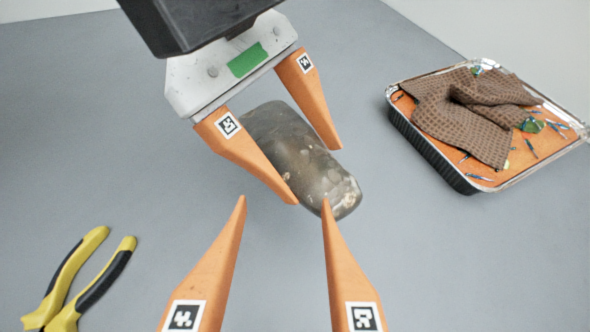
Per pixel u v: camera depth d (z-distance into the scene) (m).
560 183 0.462
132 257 0.332
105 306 0.299
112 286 0.312
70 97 0.487
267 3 0.111
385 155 0.467
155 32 0.093
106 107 0.480
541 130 0.469
